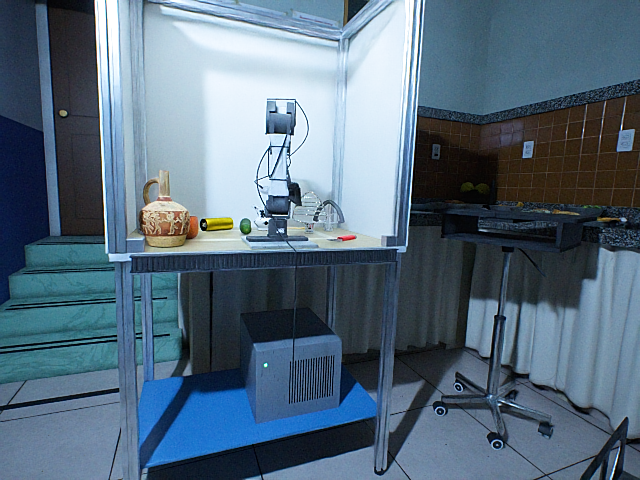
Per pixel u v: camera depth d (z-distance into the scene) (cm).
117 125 86.4
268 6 220.5
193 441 115.4
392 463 139.8
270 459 139.4
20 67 245.8
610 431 164.6
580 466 142.1
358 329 211.8
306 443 149.0
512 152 268.5
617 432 93.2
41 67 276.0
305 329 141.9
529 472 138.0
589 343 166.1
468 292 245.1
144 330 146.7
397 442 151.7
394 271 124.0
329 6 234.9
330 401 134.8
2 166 218.6
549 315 186.3
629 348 151.9
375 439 133.9
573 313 176.0
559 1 234.6
